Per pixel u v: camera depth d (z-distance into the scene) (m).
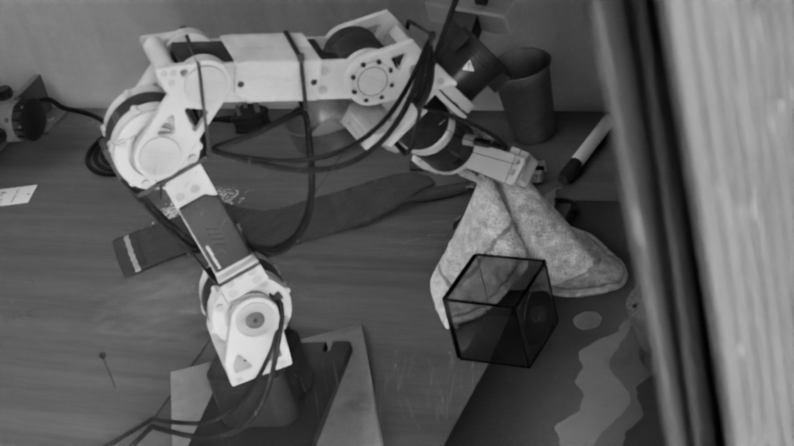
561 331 1.765
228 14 2.233
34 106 2.263
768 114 0.723
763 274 0.721
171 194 1.572
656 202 0.666
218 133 2.269
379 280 1.913
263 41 1.576
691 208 0.634
